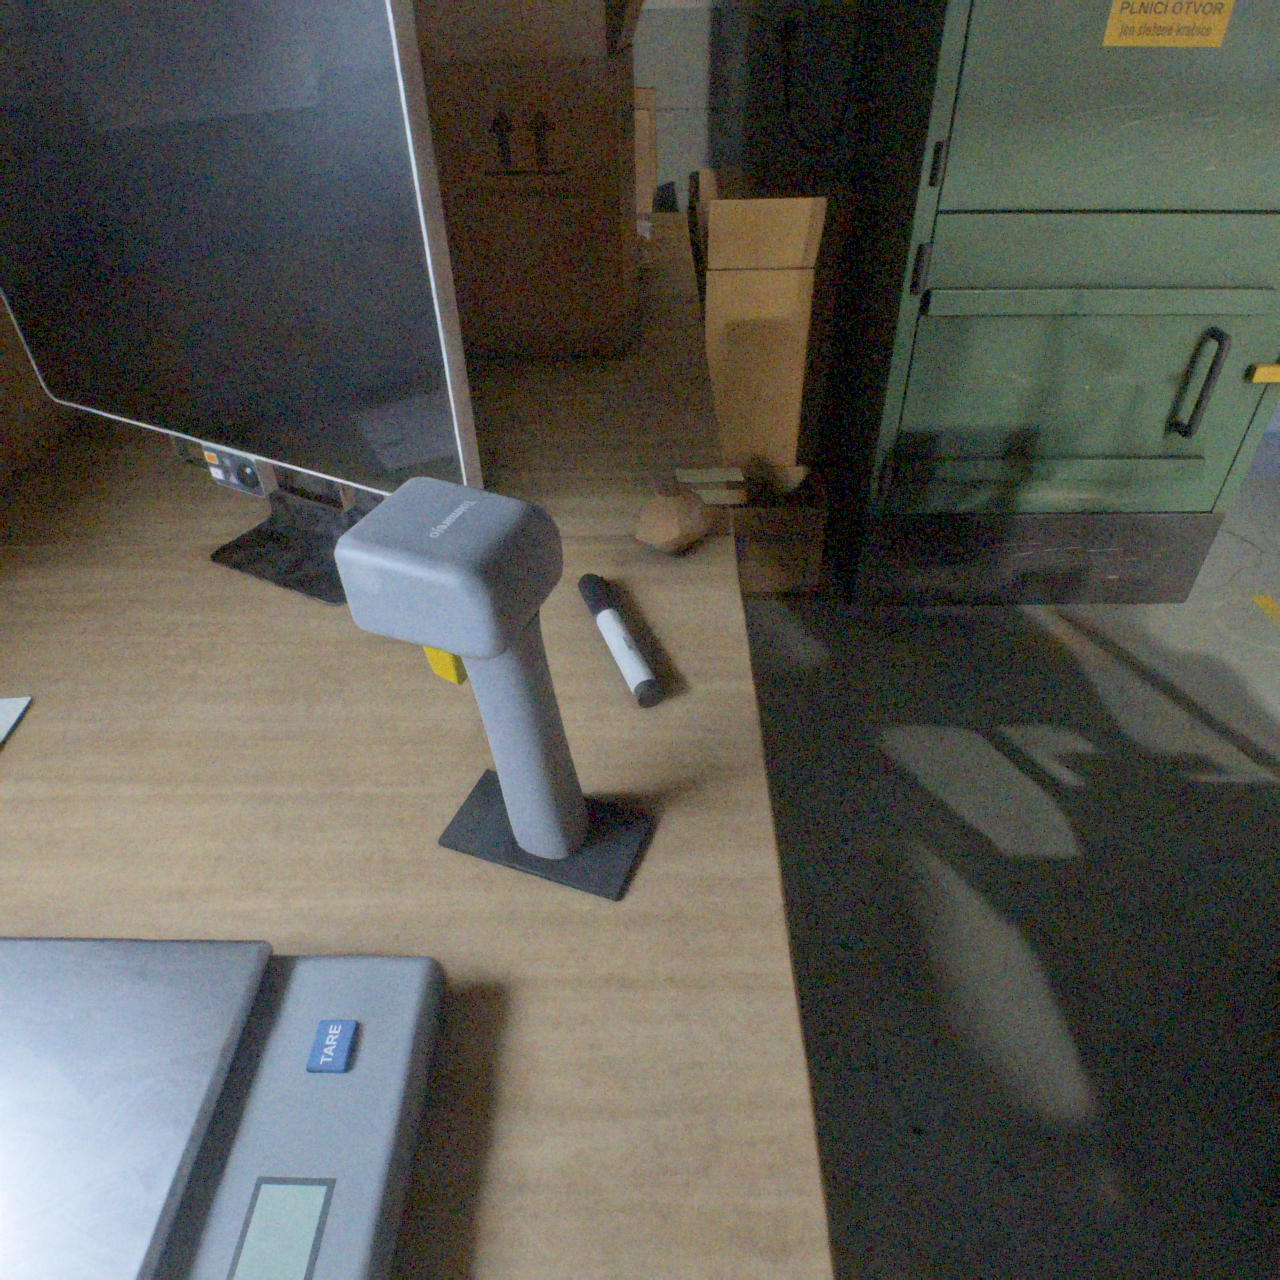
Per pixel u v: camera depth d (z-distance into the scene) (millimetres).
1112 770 1664
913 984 1330
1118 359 1693
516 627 341
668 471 777
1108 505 1906
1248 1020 1263
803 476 2136
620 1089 353
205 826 468
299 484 683
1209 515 1918
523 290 956
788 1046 365
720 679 553
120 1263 271
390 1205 298
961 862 1506
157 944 364
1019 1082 1207
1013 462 1819
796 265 1865
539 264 937
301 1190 298
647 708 533
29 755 513
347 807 476
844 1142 1152
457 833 455
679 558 664
